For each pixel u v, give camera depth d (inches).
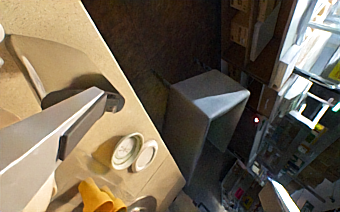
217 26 86.62
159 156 25.88
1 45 9.30
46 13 9.79
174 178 34.08
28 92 10.85
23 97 10.81
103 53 12.91
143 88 70.38
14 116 8.31
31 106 11.30
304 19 65.10
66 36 10.87
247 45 77.61
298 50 69.02
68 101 2.86
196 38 79.79
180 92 59.46
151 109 79.93
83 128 2.98
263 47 85.47
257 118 101.71
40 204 8.57
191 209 62.20
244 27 80.16
